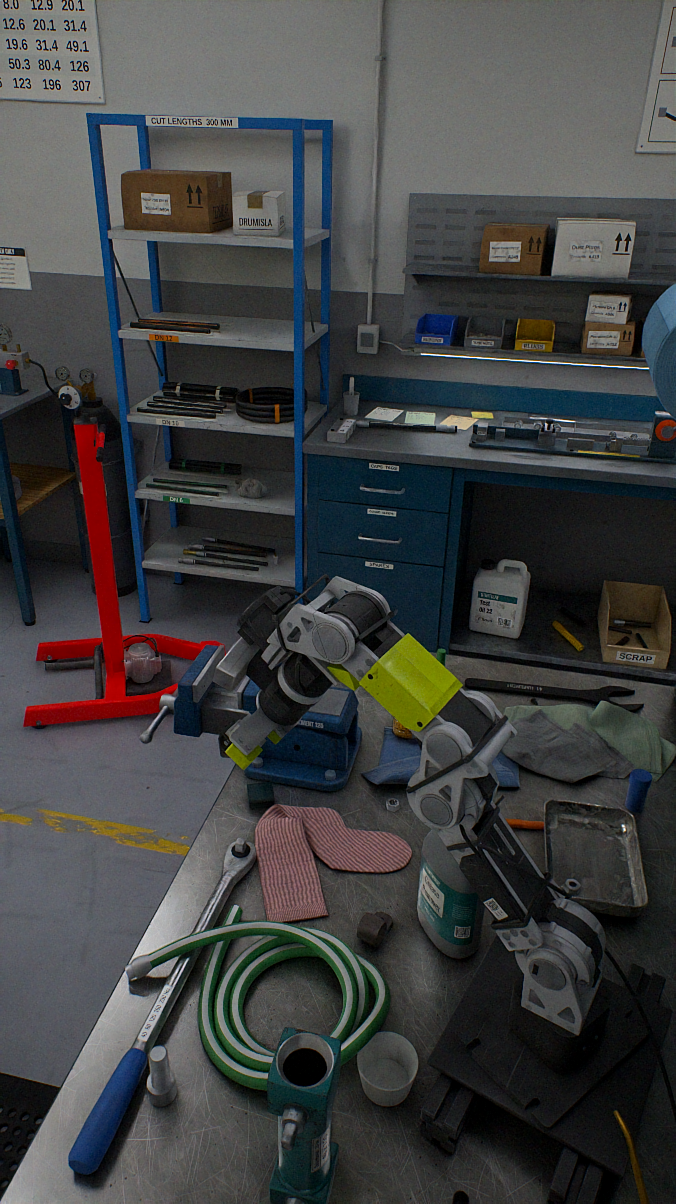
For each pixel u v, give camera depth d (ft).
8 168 10.847
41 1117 5.956
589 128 9.188
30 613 11.640
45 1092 6.112
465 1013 3.198
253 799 4.308
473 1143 2.950
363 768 4.637
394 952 3.608
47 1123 2.989
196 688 4.445
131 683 10.344
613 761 4.659
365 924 3.597
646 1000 3.264
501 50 9.064
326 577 3.047
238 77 9.761
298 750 4.523
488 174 9.600
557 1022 2.915
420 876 3.637
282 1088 2.490
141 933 7.301
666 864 4.073
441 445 9.465
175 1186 2.820
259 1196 2.797
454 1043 3.094
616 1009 3.194
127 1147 2.922
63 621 11.854
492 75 9.180
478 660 5.608
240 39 9.589
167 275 10.974
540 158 9.414
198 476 11.483
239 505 10.682
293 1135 2.456
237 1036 3.221
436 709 2.718
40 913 7.475
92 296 11.342
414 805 2.917
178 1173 2.854
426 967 3.547
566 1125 2.856
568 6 8.773
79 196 10.790
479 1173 2.869
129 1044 3.238
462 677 5.429
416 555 9.802
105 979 6.911
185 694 4.480
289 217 10.302
